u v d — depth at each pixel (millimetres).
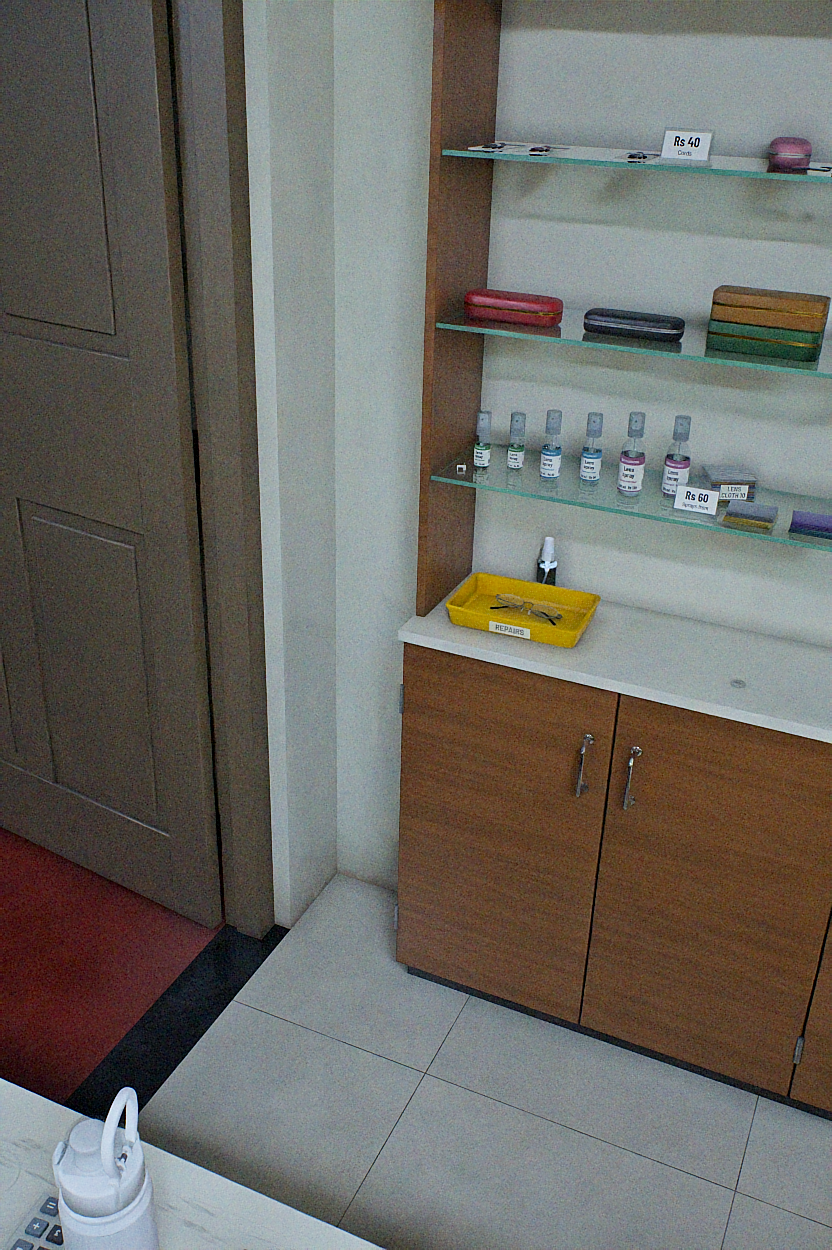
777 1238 1982
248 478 2129
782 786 1897
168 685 2370
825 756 1844
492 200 1995
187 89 1862
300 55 1922
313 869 2674
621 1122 2186
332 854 2758
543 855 2157
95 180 1981
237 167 1895
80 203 2018
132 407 2131
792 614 2069
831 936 1971
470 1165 2092
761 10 1718
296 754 2465
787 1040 2096
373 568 2410
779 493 1992
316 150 2030
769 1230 1995
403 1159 2099
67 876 2767
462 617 2079
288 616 2300
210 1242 1125
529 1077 2274
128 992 2441
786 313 1706
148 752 2493
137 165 1917
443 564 2153
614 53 1823
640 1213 2017
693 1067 2289
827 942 1979
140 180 1925
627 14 1794
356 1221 1987
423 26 1935
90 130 1947
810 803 1888
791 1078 2151
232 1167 2074
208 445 2126
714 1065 2188
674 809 1999
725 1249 1961
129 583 2322
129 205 1957
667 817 2012
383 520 2353
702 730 1916
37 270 2132
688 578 2123
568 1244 1961
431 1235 1968
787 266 1843
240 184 1912
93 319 2104
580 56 1845
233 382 2034
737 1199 2047
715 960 2091
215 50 1804
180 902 2630
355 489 2351
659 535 2113
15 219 2113
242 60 1846
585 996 2252
